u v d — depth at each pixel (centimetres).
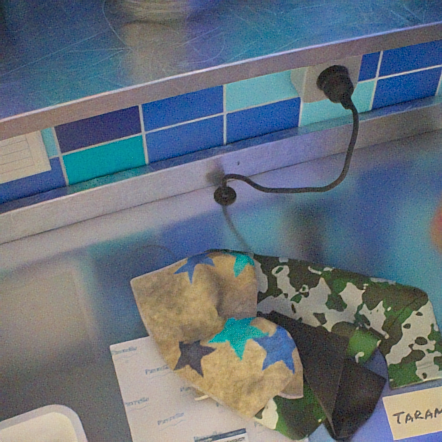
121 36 55.1
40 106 51.1
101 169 98.1
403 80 104.9
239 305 94.2
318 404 90.2
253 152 103.5
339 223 104.3
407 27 57.2
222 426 86.5
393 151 111.5
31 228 99.5
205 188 106.2
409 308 96.3
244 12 57.1
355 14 57.6
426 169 110.1
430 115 110.6
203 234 102.2
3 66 53.0
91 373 91.1
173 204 104.5
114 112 90.6
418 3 58.8
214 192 105.4
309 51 55.7
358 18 57.4
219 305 94.0
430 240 103.7
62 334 93.5
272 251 101.4
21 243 100.1
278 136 103.8
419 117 110.0
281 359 86.4
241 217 103.9
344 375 91.3
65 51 54.0
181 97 92.6
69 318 94.7
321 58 56.8
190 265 96.8
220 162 102.7
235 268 95.2
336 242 102.7
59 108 51.5
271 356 86.4
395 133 111.3
